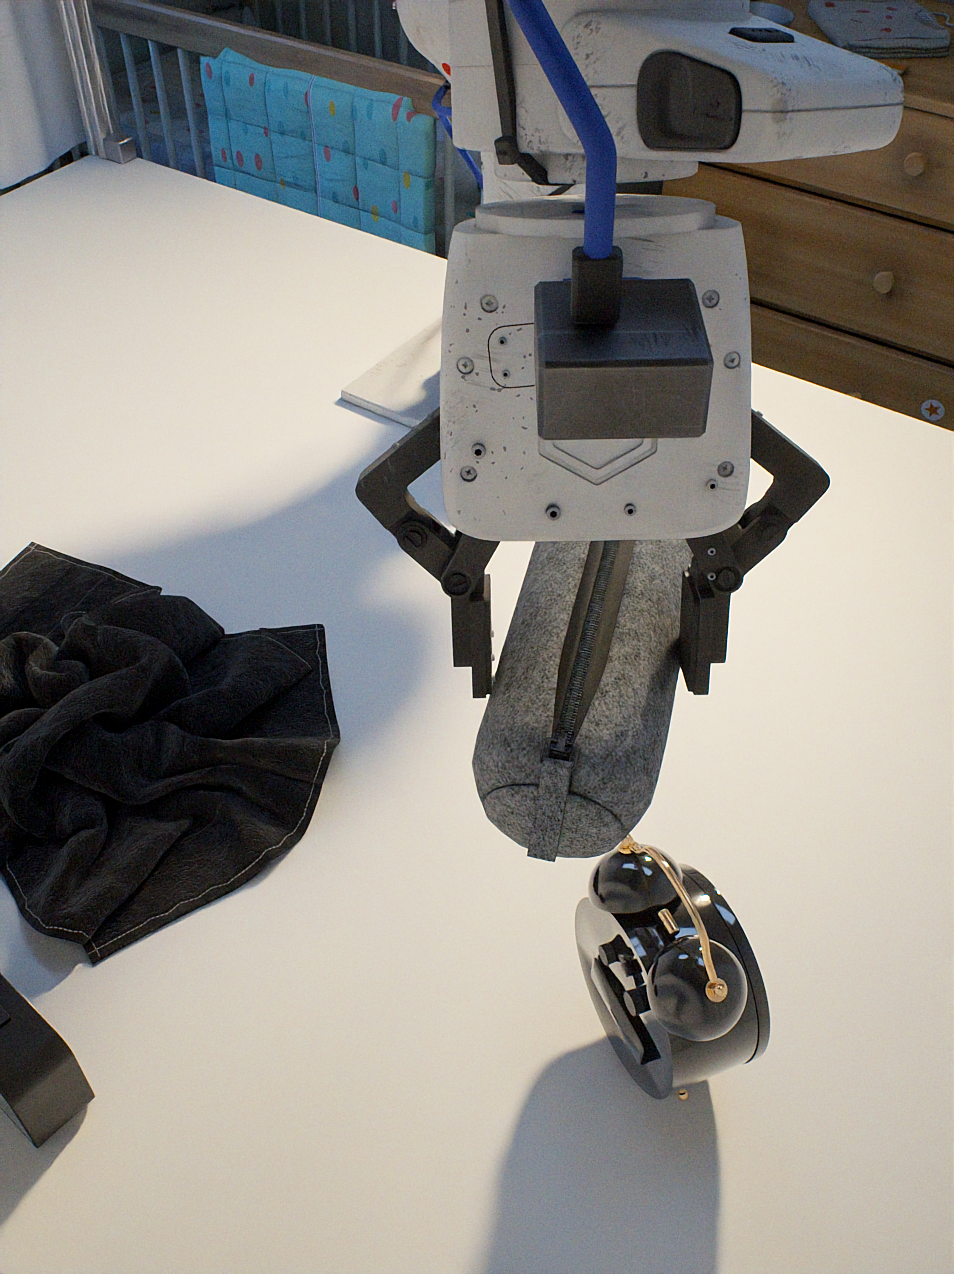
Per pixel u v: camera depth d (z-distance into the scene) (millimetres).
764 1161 636
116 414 1119
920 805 804
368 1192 623
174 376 1165
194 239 1365
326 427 1106
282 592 948
